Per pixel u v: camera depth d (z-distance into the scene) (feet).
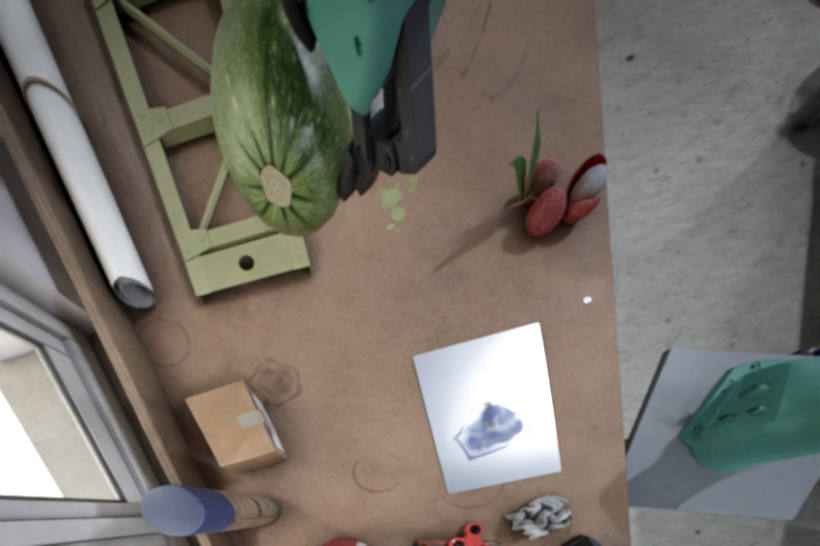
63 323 1.318
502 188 0.974
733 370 1.306
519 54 0.882
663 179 2.943
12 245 1.052
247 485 1.333
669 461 1.457
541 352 1.097
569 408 1.150
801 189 2.894
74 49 0.949
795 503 1.472
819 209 2.927
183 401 1.245
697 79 2.729
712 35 2.645
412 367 1.147
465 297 1.069
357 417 1.215
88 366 1.382
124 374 1.052
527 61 0.886
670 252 3.104
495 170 0.962
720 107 2.771
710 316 3.238
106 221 0.966
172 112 0.939
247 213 1.042
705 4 2.595
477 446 1.207
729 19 2.611
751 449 1.255
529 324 1.079
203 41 0.922
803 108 2.735
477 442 1.202
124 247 0.998
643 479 1.489
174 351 1.191
